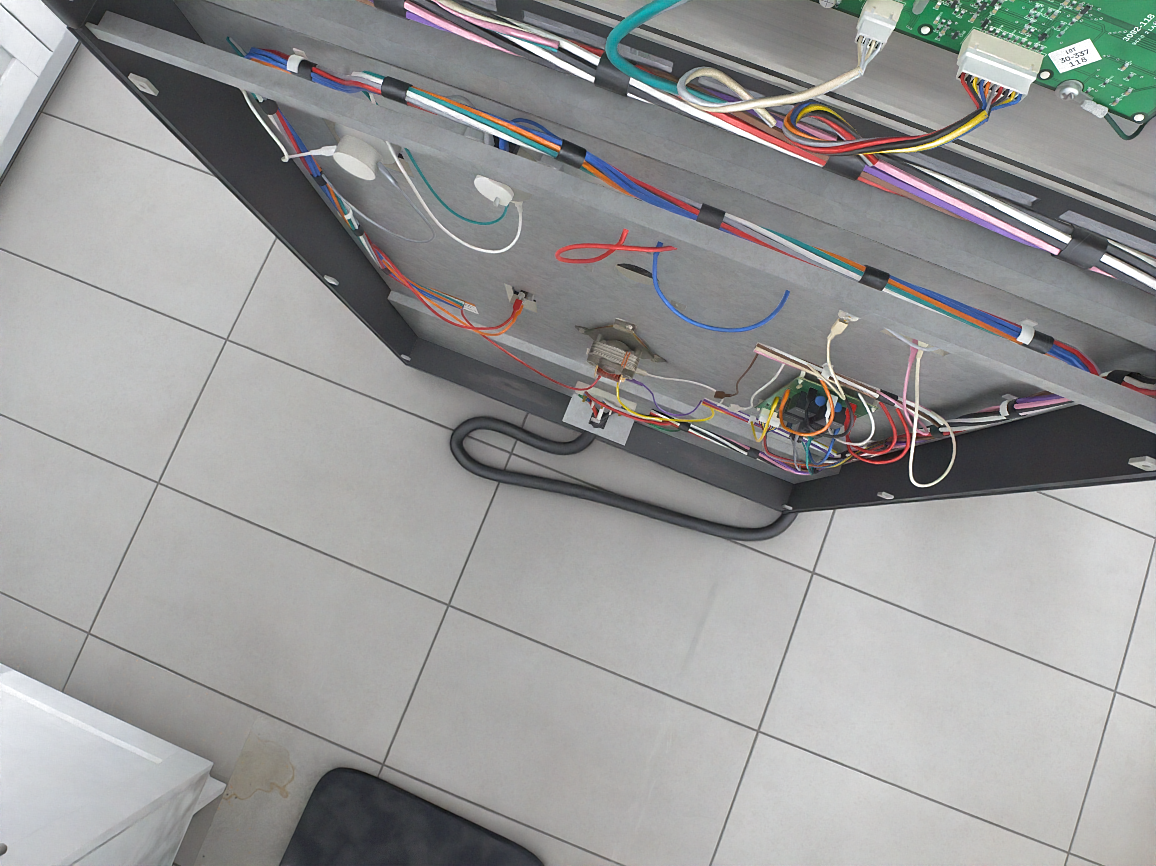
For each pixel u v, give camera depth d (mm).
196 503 1250
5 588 1226
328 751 1187
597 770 1183
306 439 1268
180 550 1237
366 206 723
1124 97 243
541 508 1250
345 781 1150
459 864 1129
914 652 1213
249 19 452
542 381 1200
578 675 1207
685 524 1224
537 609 1224
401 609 1223
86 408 1276
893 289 429
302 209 726
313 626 1218
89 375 1286
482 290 859
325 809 1142
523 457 1265
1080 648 1214
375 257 822
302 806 1173
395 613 1222
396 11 312
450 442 1247
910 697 1201
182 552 1237
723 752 1188
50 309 1305
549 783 1180
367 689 1202
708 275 565
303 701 1199
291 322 1301
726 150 364
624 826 1170
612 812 1173
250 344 1295
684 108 303
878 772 1183
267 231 1329
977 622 1221
